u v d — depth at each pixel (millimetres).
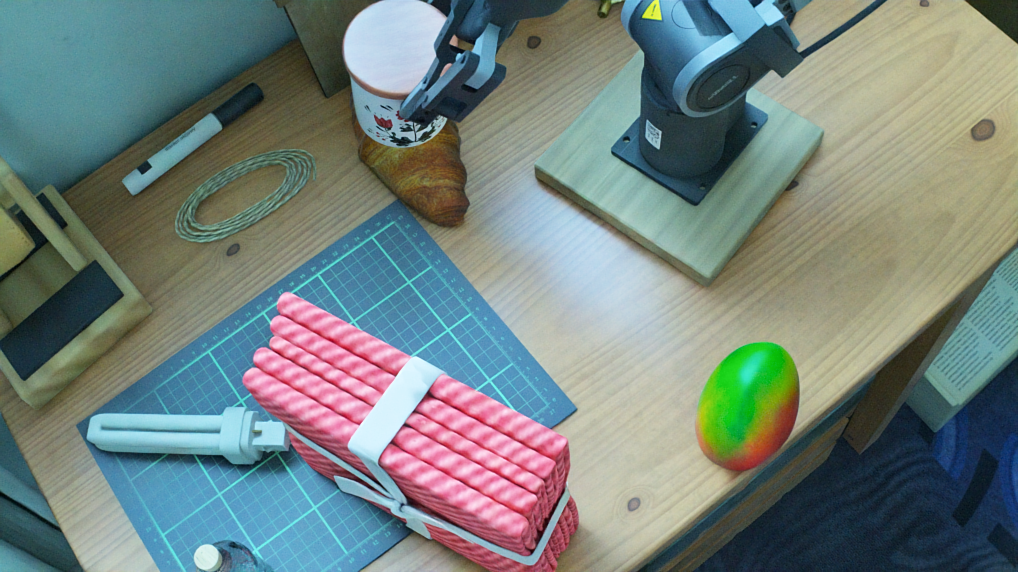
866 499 1456
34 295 803
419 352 783
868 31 880
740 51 671
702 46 676
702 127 750
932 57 864
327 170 863
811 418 739
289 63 916
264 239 840
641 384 761
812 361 757
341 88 893
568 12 913
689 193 799
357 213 843
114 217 863
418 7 699
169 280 832
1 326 779
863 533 1436
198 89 929
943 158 820
